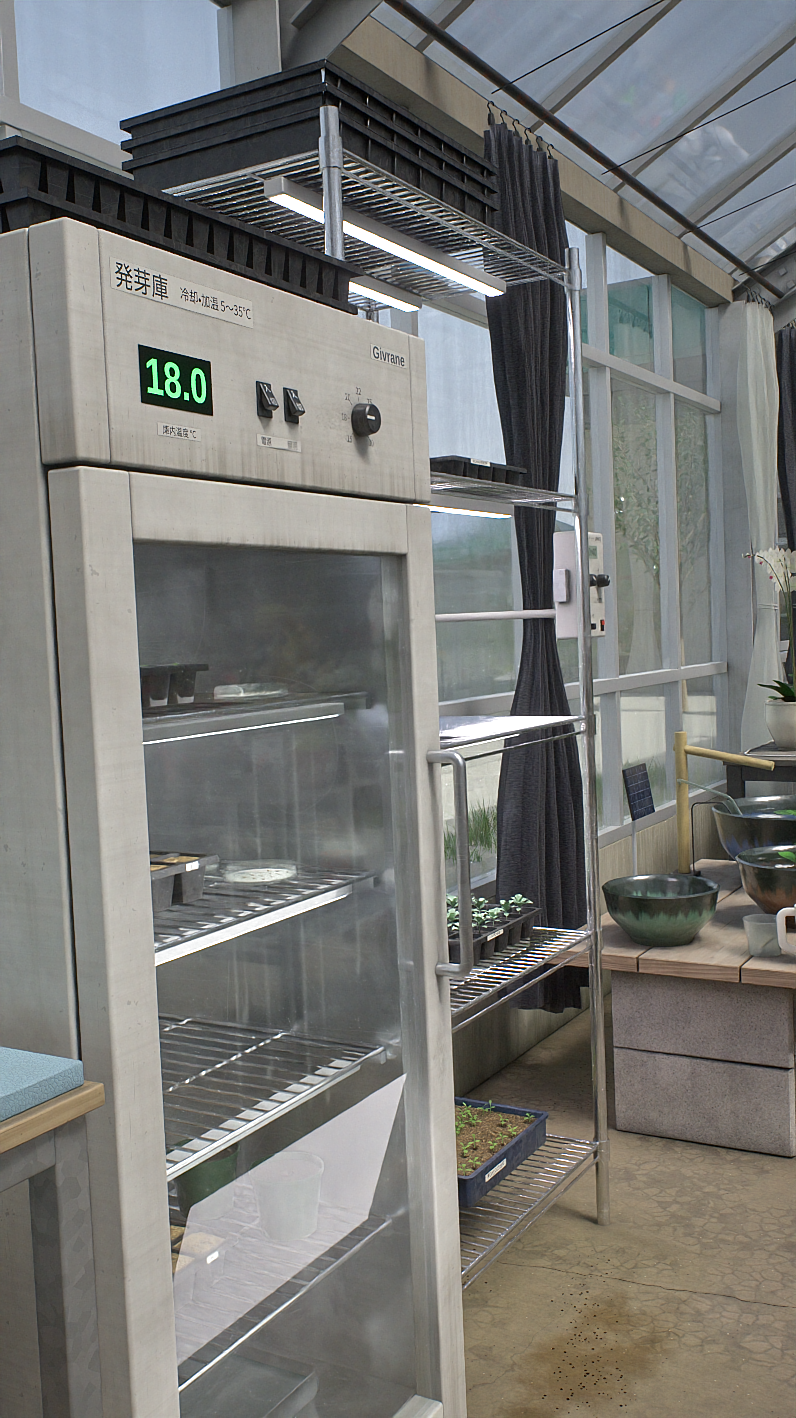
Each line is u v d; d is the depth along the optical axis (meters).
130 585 1.131
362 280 2.291
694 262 4.572
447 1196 1.620
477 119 3.144
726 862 3.822
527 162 3.002
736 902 3.289
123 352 1.124
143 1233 1.142
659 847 4.390
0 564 1.132
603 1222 2.471
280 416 1.322
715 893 2.860
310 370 1.368
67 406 1.079
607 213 3.867
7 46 1.946
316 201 1.855
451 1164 1.629
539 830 2.966
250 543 1.278
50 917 1.135
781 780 3.884
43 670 1.116
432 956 1.589
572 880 3.075
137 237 1.262
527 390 2.932
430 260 2.148
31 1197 1.050
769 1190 2.593
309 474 1.366
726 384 4.982
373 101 1.858
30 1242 1.179
